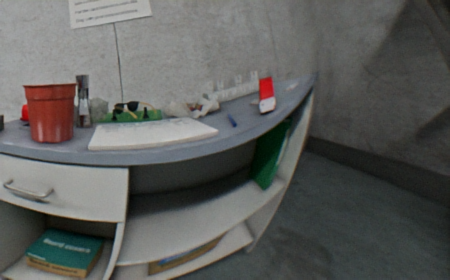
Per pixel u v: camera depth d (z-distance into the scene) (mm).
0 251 400
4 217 512
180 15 797
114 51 912
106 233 597
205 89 659
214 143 229
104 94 878
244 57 585
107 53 926
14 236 507
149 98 776
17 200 380
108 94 870
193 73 707
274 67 456
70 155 354
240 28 623
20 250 490
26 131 560
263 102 221
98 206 299
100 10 994
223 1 695
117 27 935
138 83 818
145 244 266
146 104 702
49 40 1094
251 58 560
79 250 428
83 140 431
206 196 378
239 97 475
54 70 1032
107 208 289
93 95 901
